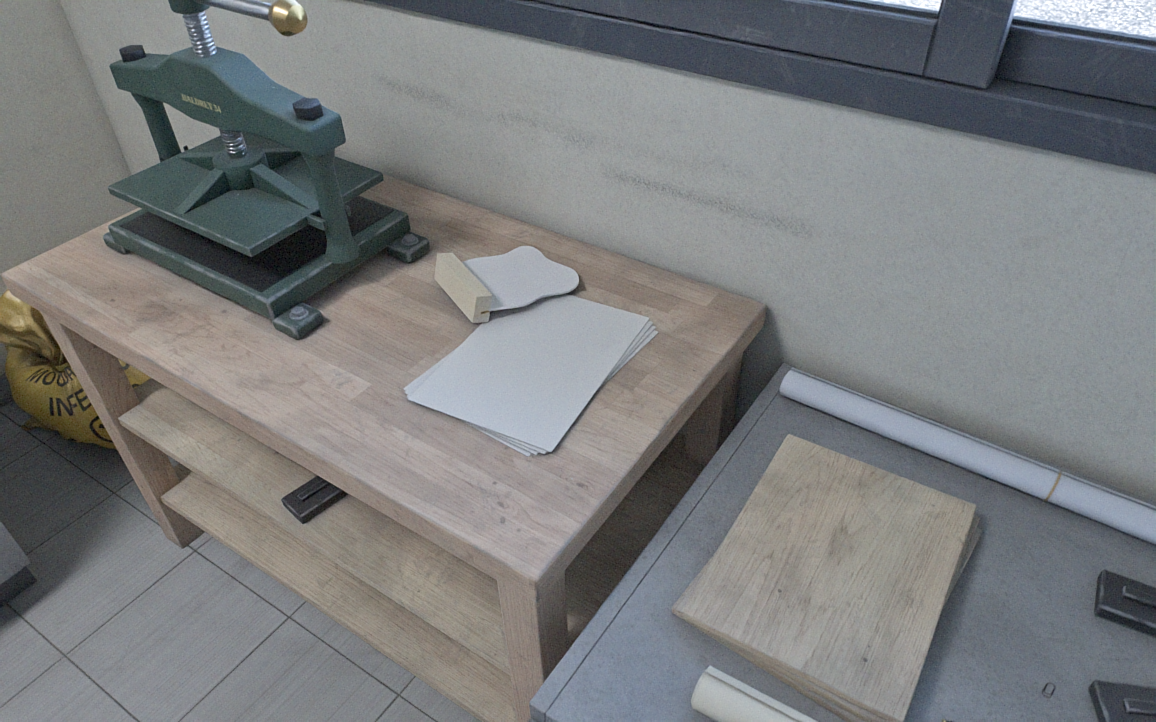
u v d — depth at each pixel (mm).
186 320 1268
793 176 1136
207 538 1845
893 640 902
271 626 1672
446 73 1395
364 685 1570
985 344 1114
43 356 1931
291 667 1602
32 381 1834
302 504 1370
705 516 1083
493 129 1406
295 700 1550
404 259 1368
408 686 1567
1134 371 1021
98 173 2191
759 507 1047
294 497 1382
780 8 1008
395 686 1568
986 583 996
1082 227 963
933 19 929
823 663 883
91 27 1957
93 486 1970
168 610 1705
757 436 1192
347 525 1361
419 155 1550
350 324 1252
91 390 1527
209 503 1702
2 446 2078
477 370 1154
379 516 1374
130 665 1612
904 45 951
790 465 1100
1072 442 1122
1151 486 1093
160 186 1319
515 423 1072
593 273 1342
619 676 915
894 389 1238
